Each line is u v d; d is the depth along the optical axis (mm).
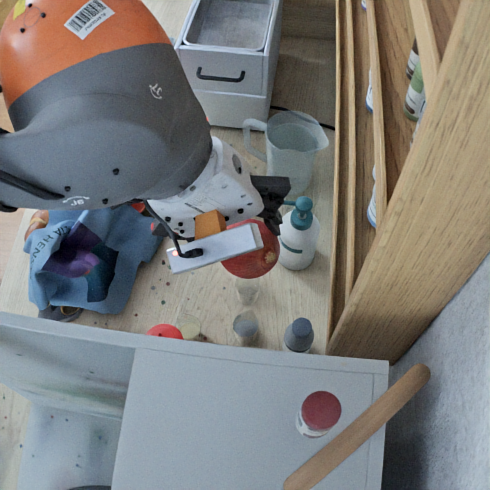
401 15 457
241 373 407
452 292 394
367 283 396
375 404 392
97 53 310
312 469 369
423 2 256
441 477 358
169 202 485
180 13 1299
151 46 335
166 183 431
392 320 455
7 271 947
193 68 952
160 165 355
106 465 772
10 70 322
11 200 335
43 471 761
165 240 977
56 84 311
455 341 387
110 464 773
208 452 377
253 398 398
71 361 497
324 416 315
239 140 1088
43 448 780
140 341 419
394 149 377
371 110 552
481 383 321
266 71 933
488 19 179
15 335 448
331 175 1046
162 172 367
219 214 532
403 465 467
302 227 844
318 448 378
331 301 588
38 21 310
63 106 307
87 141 309
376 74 404
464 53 198
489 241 323
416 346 496
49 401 766
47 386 646
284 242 880
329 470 368
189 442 381
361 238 489
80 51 309
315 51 1222
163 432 384
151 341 419
